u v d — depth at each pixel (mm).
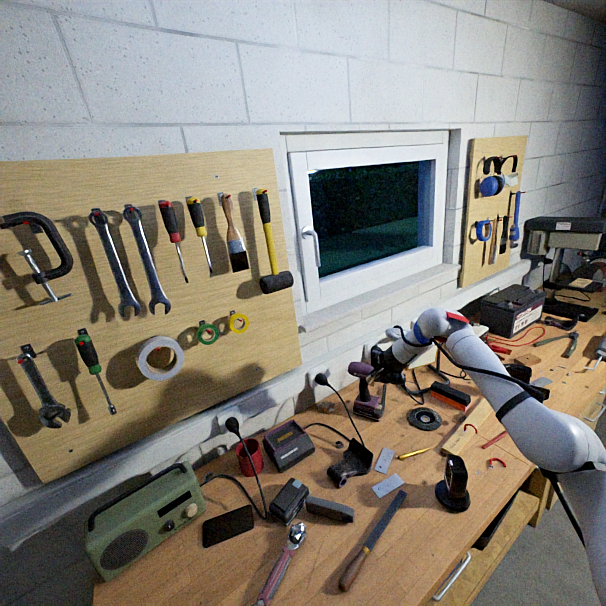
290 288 1065
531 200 1995
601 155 2457
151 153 766
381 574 732
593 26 1838
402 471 976
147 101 734
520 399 496
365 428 1162
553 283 2003
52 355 728
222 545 830
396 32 1081
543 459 445
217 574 769
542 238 1965
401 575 726
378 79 1089
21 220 605
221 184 847
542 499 1480
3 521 756
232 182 862
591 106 2117
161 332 858
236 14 793
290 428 1127
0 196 614
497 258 1861
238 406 1059
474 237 1652
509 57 1476
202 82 788
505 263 1939
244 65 834
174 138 785
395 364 850
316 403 1326
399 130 1239
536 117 1759
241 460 993
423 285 1559
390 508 857
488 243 1753
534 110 1728
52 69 635
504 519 1414
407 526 823
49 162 640
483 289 1844
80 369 768
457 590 1201
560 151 2042
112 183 708
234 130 862
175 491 839
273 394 1134
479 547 1315
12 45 599
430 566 736
